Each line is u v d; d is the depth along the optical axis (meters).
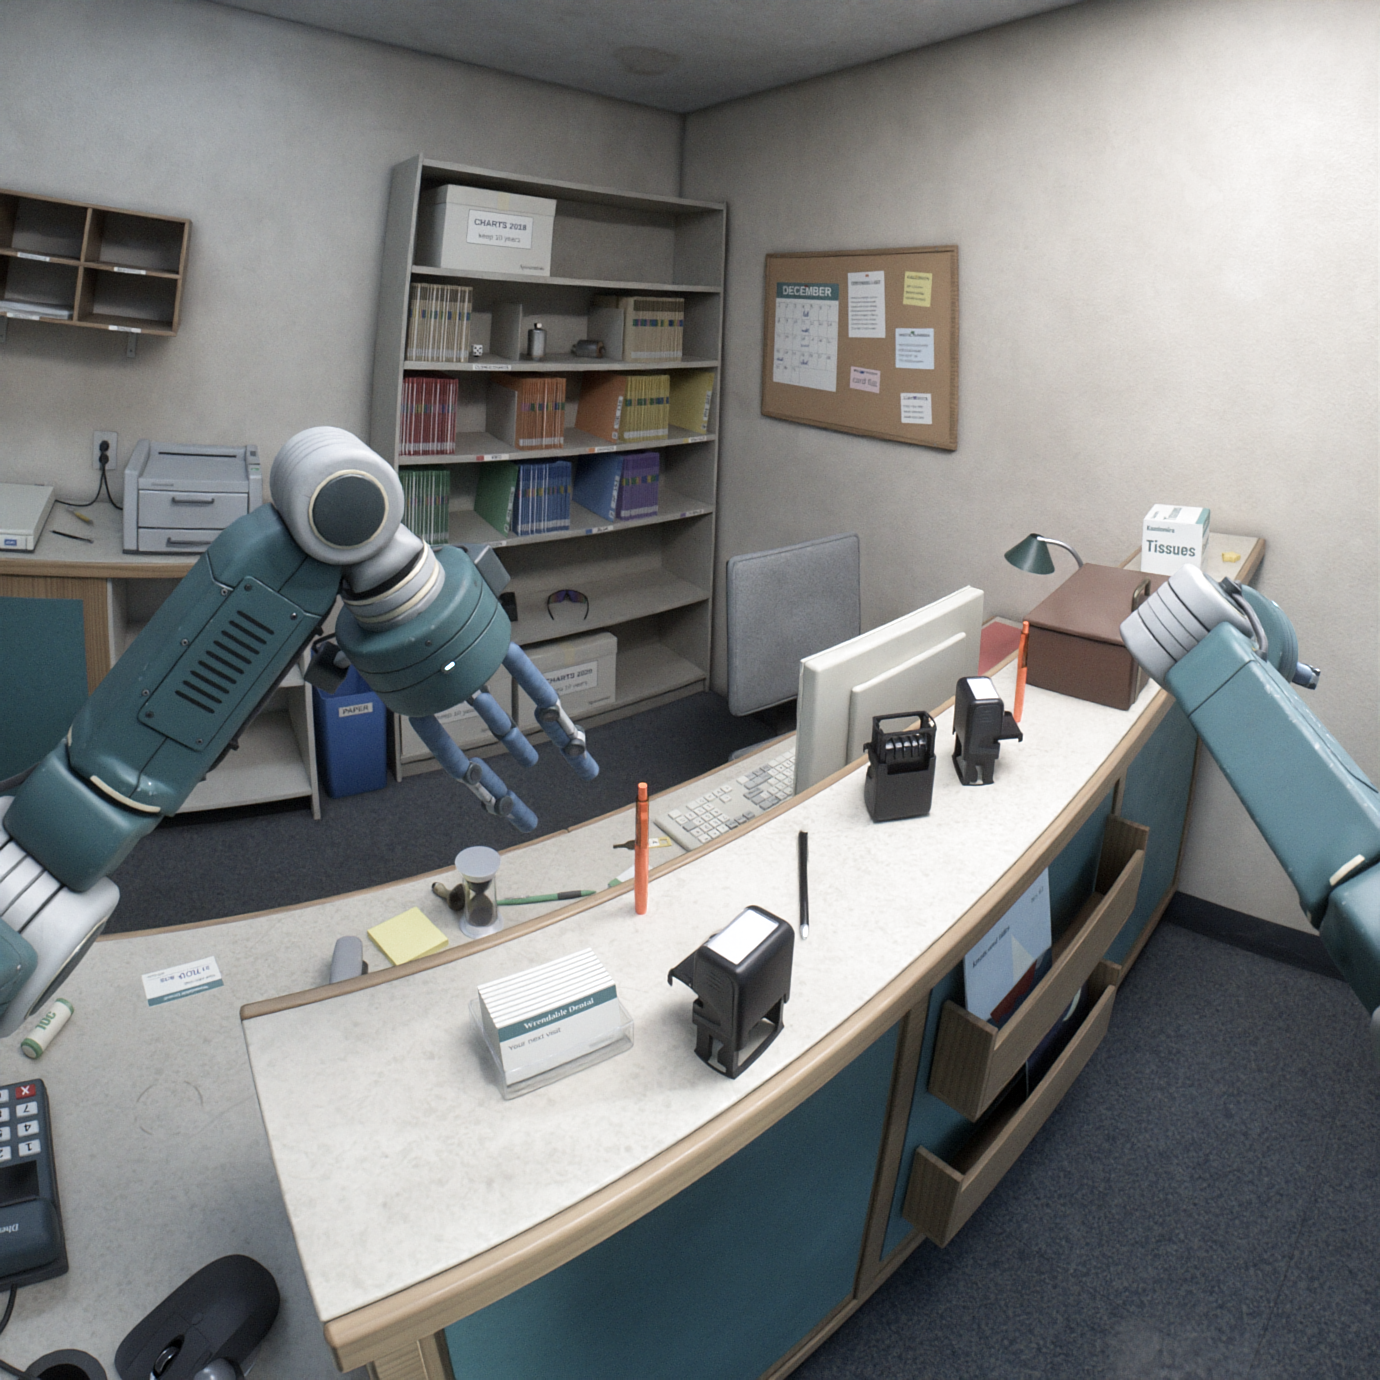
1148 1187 0.378
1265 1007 0.655
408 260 1.968
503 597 2.138
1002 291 1.842
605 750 1.860
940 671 0.867
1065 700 0.725
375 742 1.519
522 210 2.252
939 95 2.142
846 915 0.404
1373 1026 0.095
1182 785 1.011
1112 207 1.647
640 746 1.900
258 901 0.956
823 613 1.611
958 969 0.492
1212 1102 0.495
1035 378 1.706
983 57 2.041
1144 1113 0.515
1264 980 0.720
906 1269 0.325
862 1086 0.374
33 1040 0.225
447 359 2.002
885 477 1.989
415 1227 0.123
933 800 0.557
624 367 2.374
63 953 0.135
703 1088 0.239
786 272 2.484
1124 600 0.821
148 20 1.844
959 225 1.995
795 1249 0.261
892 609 1.843
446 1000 0.288
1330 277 1.209
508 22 2.145
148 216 1.554
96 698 0.234
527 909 0.624
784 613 1.560
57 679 1.016
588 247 2.736
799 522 2.200
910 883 0.438
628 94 2.908
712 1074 0.251
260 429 1.856
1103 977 0.627
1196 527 1.040
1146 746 0.875
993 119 1.975
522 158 2.649
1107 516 1.460
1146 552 1.088
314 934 0.504
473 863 0.609
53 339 1.513
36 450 1.409
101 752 0.207
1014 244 1.844
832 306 2.286
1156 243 1.539
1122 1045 0.672
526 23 2.150
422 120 2.415
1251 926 0.837
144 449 1.486
